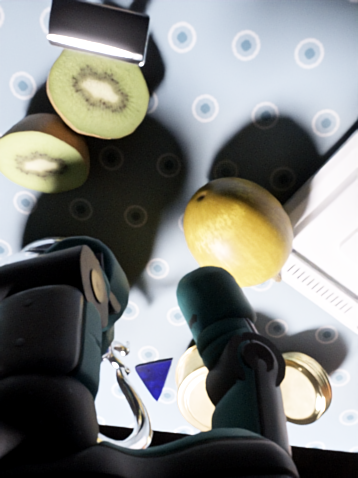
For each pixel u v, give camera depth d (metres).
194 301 0.178
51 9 0.202
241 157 0.313
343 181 0.292
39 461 0.081
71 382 0.092
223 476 0.089
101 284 0.128
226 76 0.293
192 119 0.304
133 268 0.350
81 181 0.297
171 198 0.326
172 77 0.294
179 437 1.582
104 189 0.326
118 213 0.332
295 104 0.298
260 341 0.167
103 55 0.211
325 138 0.305
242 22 0.280
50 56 0.292
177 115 0.303
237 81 0.293
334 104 0.297
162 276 0.352
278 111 0.300
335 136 0.305
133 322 0.369
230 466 0.091
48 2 0.280
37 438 0.081
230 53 0.287
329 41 0.282
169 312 0.364
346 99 0.295
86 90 0.263
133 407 0.293
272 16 0.278
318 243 0.312
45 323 0.099
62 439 0.084
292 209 0.308
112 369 0.389
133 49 0.207
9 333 0.099
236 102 0.299
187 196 0.325
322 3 0.274
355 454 1.582
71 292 0.107
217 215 0.261
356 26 0.278
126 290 0.155
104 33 0.205
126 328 0.372
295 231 0.310
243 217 0.259
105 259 0.142
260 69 0.290
